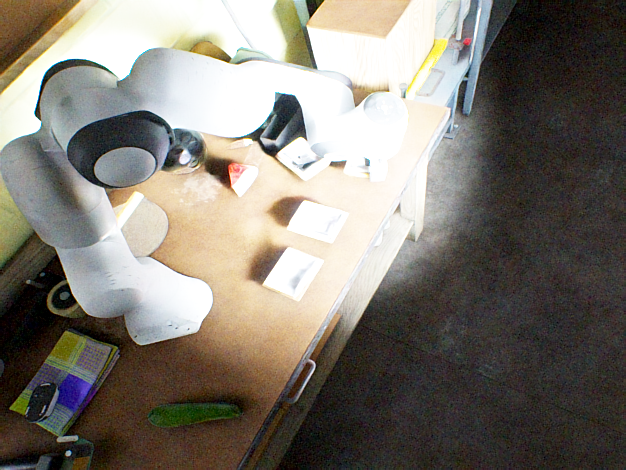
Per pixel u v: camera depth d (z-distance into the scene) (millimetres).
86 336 1052
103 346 1028
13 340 1060
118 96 508
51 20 754
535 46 2333
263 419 903
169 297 911
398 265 1902
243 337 996
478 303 1758
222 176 1233
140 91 515
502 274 1794
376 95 715
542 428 1515
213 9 1388
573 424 1502
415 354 1714
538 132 2079
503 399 1580
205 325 1028
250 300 1036
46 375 1034
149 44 1238
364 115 712
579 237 1804
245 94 573
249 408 919
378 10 1301
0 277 1104
